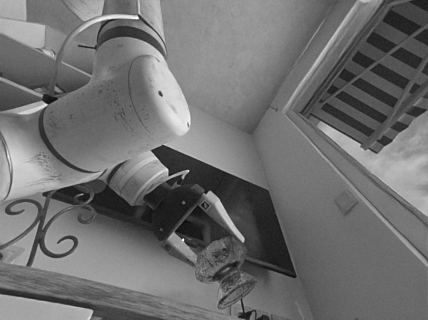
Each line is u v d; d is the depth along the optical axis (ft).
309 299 2.717
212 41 6.199
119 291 0.728
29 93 1.988
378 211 2.521
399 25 5.532
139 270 2.044
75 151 0.708
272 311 2.370
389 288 2.013
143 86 0.615
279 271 2.419
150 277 2.040
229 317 0.832
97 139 0.684
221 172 3.634
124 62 0.716
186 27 6.024
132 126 0.660
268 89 6.896
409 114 6.012
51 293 0.649
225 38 6.156
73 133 0.679
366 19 4.708
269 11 5.816
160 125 0.670
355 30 4.856
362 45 5.688
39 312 0.613
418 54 5.698
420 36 5.548
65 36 3.786
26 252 1.764
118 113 0.641
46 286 0.656
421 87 5.900
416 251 2.026
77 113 0.666
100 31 0.898
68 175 0.796
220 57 6.418
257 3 5.728
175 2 5.734
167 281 2.085
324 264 2.717
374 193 2.660
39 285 0.652
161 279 2.074
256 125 7.548
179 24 5.989
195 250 2.535
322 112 6.744
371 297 2.112
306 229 3.254
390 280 2.028
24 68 2.884
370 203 2.642
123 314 0.707
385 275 2.077
